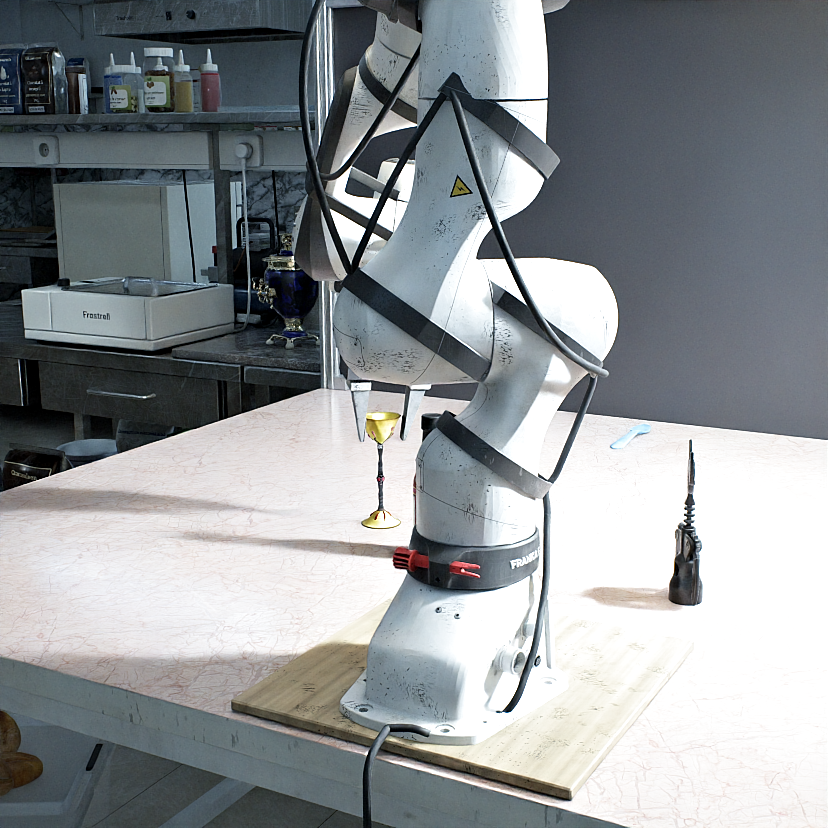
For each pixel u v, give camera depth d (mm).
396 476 1875
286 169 3147
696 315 2150
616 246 2196
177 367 2911
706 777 996
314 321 3326
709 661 1215
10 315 3624
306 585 1424
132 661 1221
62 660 1224
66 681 1196
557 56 2180
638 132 2137
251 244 3415
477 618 1072
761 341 2104
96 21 5369
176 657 1230
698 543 1332
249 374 2815
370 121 1261
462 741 1028
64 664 1215
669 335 2181
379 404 2375
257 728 1088
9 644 1263
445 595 1087
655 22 2086
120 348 3055
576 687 1135
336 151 1299
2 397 3219
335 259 1376
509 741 1034
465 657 1048
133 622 1318
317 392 2487
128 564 1497
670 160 2119
